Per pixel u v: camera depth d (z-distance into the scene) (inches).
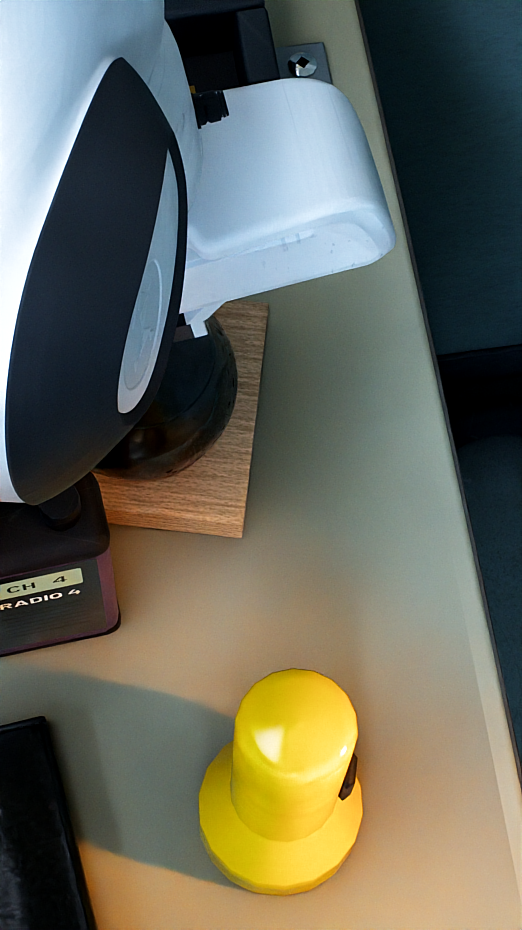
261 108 26.23
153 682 32.83
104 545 28.86
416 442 34.38
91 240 18.89
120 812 32.08
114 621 32.52
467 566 33.66
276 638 33.14
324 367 34.81
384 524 33.87
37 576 29.20
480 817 32.22
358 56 36.95
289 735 25.73
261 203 25.81
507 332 64.20
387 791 32.32
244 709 25.93
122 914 31.52
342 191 25.87
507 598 64.73
